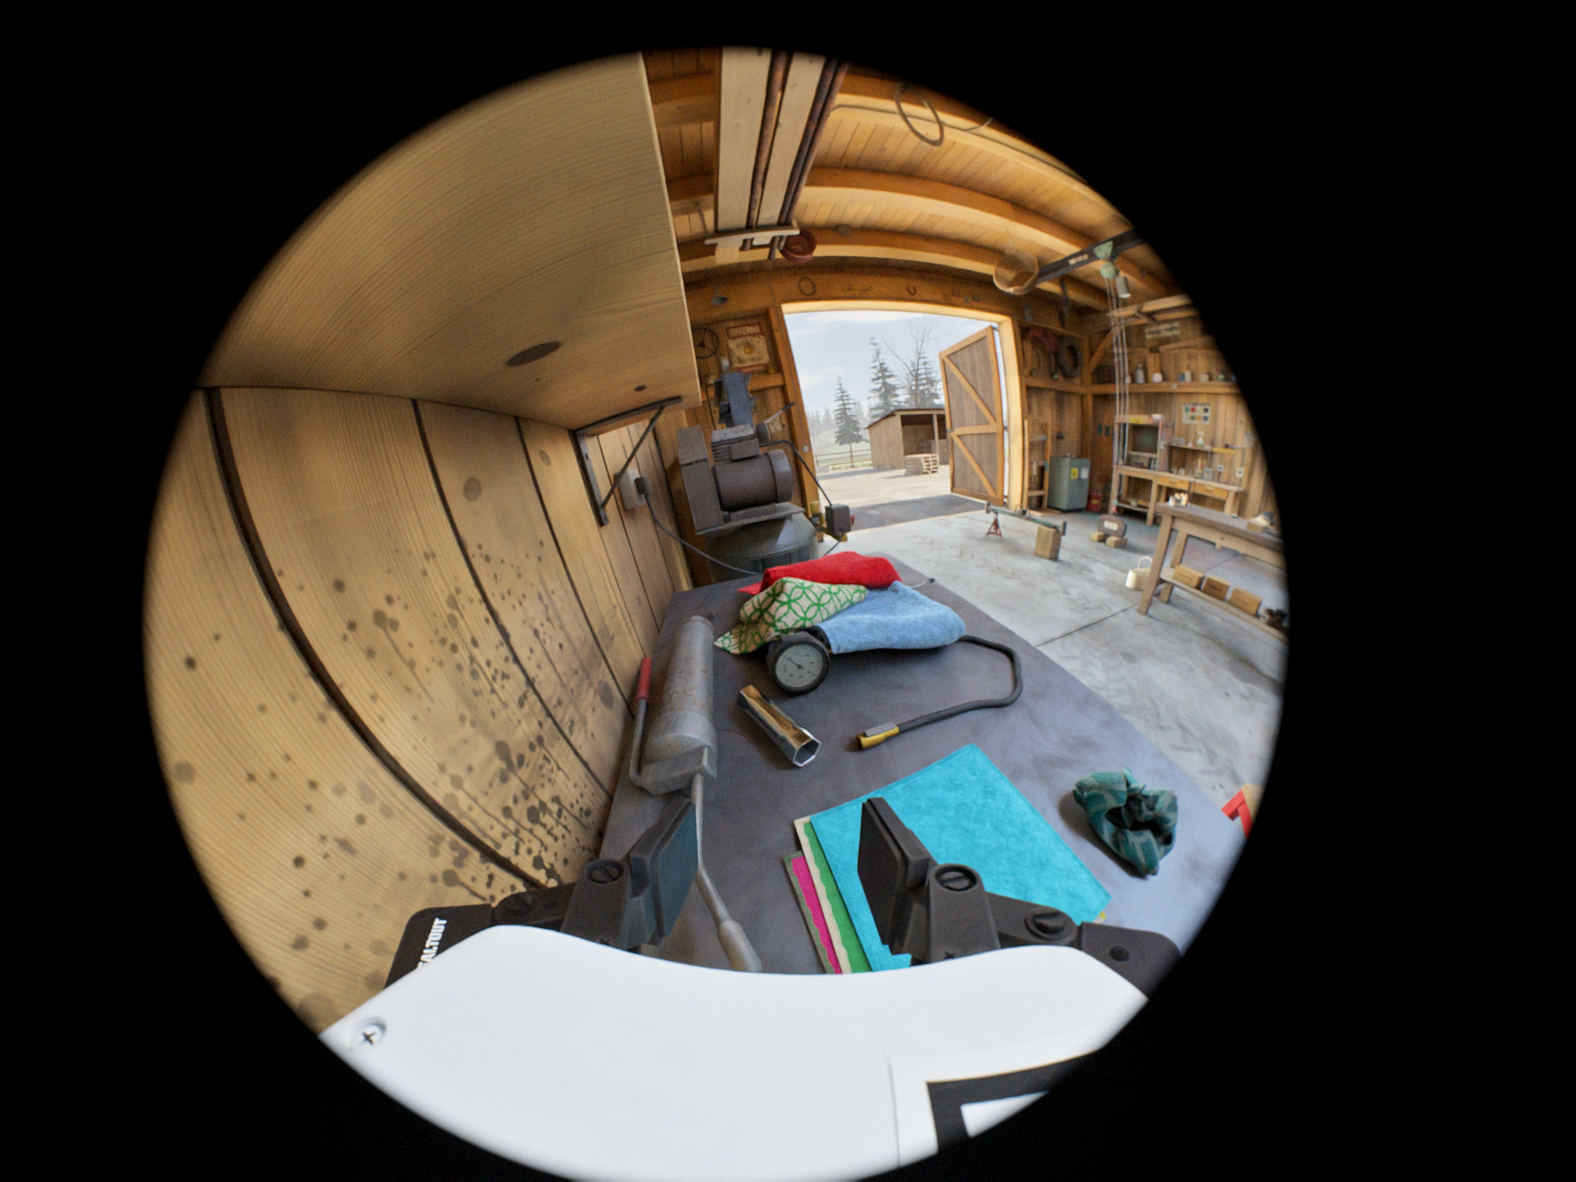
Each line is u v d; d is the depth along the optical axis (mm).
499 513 241
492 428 231
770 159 691
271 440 51
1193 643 693
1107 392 2139
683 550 1338
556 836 218
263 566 56
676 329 192
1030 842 133
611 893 50
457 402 175
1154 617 1008
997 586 1971
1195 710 483
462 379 148
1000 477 3781
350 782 82
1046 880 106
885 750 263
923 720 266
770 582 514
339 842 65
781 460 749
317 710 76
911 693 315
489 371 156
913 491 6451
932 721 266
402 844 96
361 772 90
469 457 202
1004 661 303
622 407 377
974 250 1527
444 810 131
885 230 1610
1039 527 2123
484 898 128
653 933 59
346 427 91
